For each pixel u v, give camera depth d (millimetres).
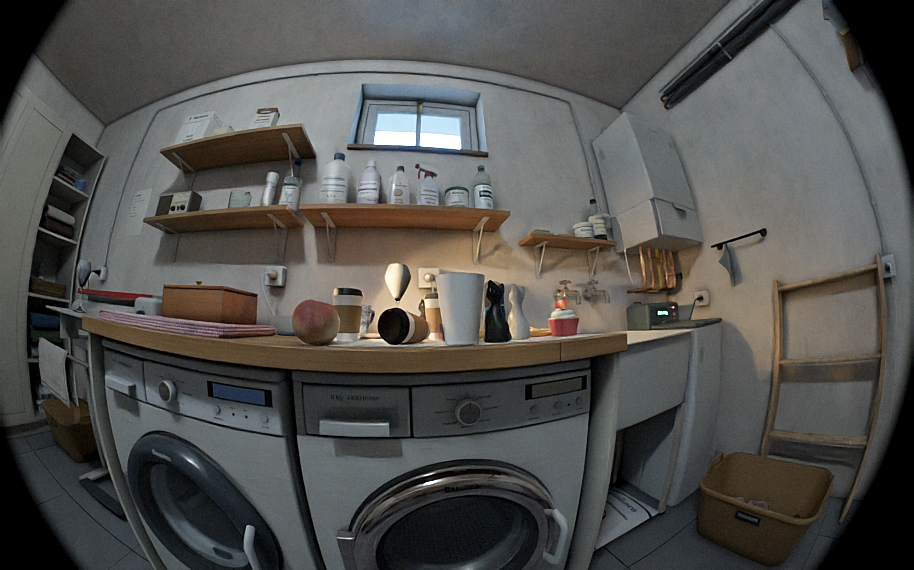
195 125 847
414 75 1295
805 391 376
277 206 844
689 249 1167
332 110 1168
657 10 694
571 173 1342
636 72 1194
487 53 1265
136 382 299
